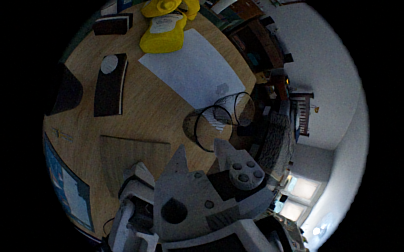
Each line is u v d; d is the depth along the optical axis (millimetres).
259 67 1454
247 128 1285
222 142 113
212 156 281
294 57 834
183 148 100
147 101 168
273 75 1532
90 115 94
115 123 135
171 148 211
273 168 1186
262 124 1846
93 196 81
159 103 183
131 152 153
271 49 845
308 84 1007
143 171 136
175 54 176
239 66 299
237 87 302
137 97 155
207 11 168
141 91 157
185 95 211
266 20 484
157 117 185
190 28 174
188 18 151
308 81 960
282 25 453
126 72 128
